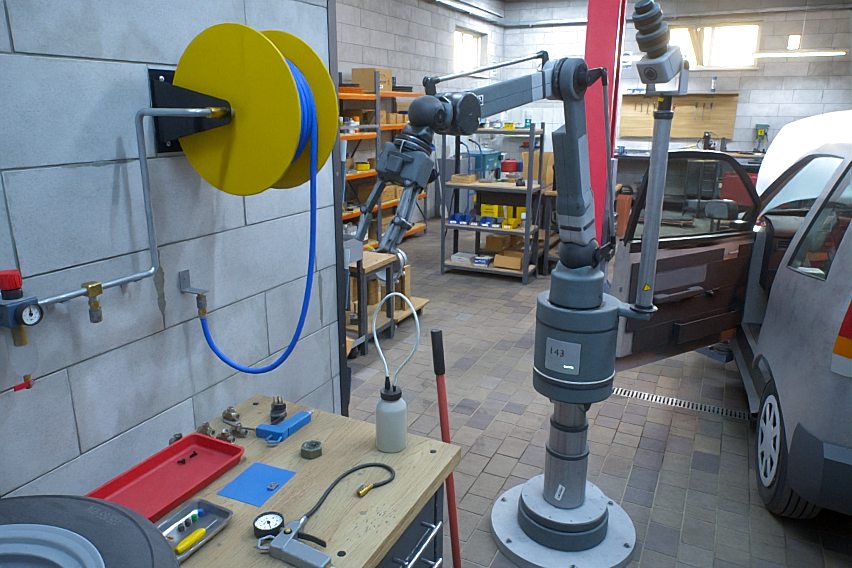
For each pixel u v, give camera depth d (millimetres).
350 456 1411
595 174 4437
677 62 1851
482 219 5987
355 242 3847
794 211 3726
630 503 2638
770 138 9797
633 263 3096
